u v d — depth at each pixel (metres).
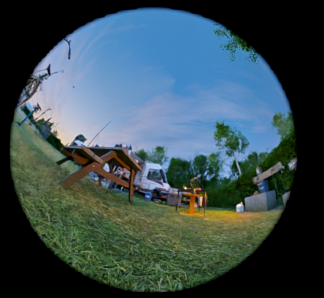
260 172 0.753
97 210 0.396
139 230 0.339
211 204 3.483
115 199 1.070
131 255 0.113
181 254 0.129
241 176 1.660
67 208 0.177
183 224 0.588
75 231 0.095
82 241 0.078
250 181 1.159
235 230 0.210
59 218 0.092
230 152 2.576
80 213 0.223
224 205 2.191
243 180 1.476
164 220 0.701
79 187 0.650
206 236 0.274
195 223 0.614
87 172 0.592
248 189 1.173
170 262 0.090
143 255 0.124
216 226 0.396
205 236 0.263
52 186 0.230
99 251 0.080
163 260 0.106
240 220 0.373
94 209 0.379
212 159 13.599
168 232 0.381
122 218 0.462
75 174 0.468
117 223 0.342
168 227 0.483
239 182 1.718
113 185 2.347
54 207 0.118
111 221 0.337
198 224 0.575
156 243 0.226
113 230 0.238
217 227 0.384
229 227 0.307
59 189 0.276
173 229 0.444
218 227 0.389
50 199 0.124
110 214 0.435
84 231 0.132
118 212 0.552
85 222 0.191
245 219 0.334
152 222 0.566
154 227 0.451
